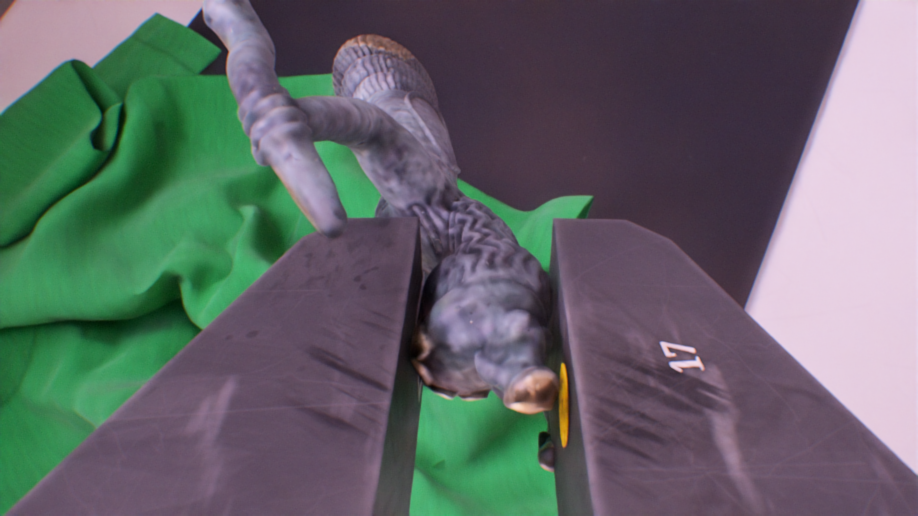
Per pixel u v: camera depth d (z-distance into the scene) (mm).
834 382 282
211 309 256
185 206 279
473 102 327
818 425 68
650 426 67
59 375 255
